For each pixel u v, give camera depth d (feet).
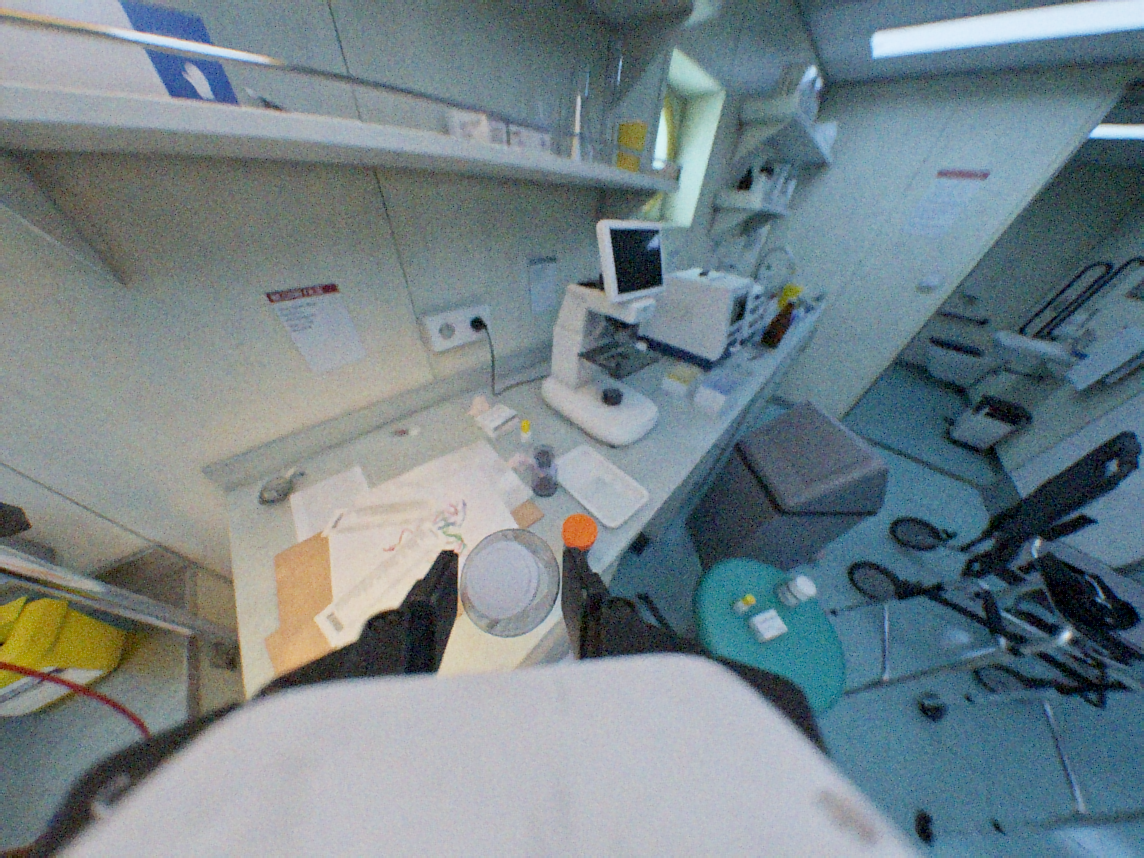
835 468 2.581
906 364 11.191
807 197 5.809
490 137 1.223
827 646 1.898
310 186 1.286
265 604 1.179
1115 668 2.286
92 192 0.896
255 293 1.339
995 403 6.409
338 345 1.710
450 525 1.508
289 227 1.308
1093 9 2.427
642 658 0.182
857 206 5.359
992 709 3.025
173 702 1.164
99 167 0.882
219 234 1.162
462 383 2.495
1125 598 2.562
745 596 1.975
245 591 1.212
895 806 2.475
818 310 5.717
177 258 1.111
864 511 2.803
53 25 0.483
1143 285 5.194
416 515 1.540
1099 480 2.296
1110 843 2.220
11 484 1.053
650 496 1.755
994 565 2.826
